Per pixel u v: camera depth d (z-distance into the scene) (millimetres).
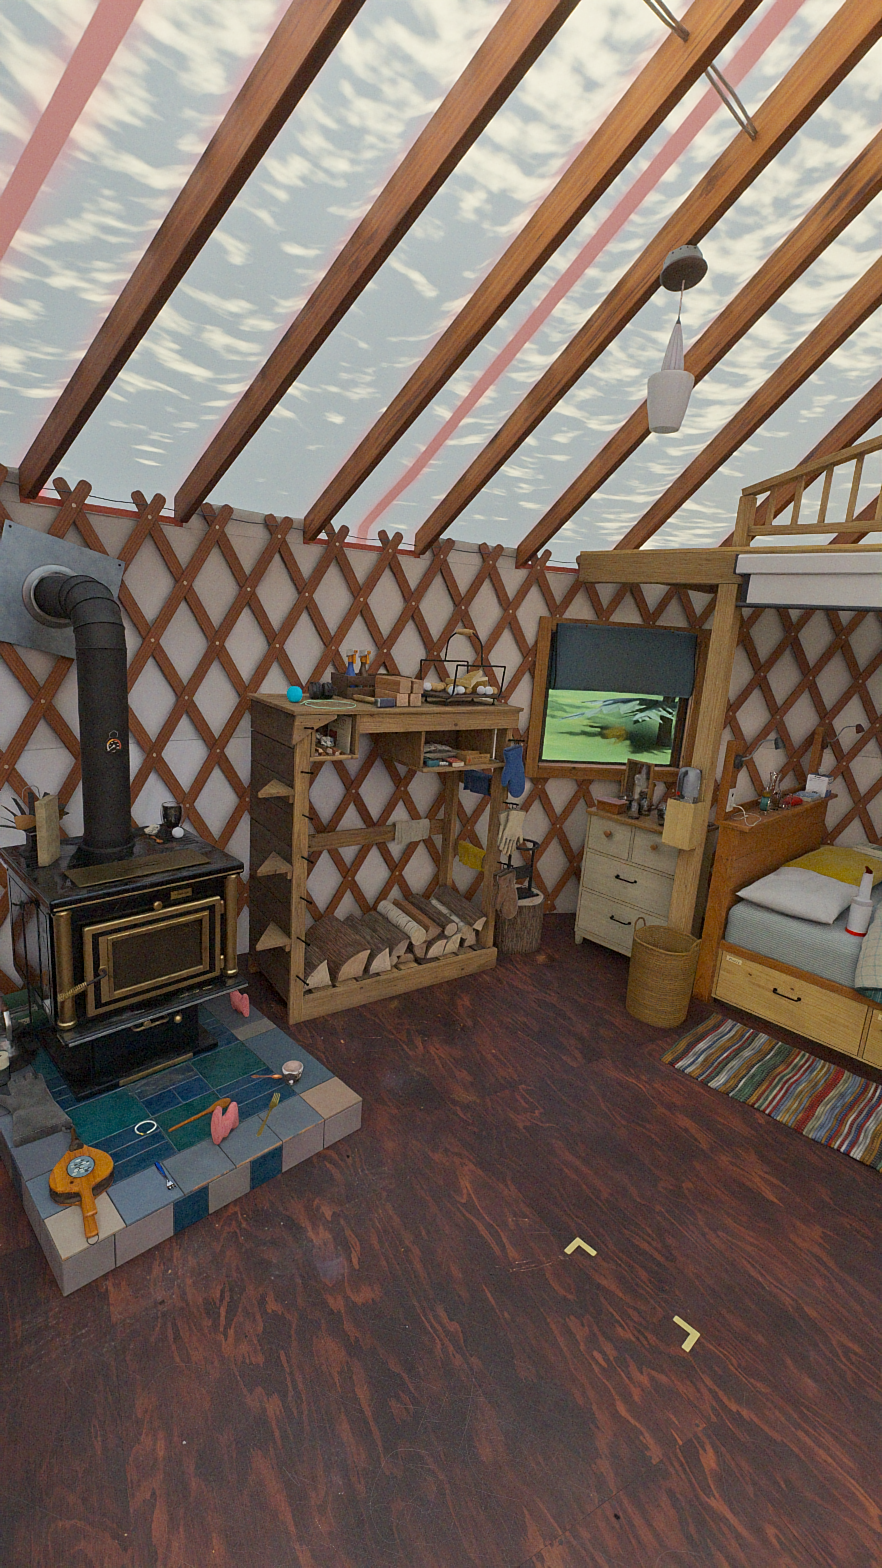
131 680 3076
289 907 3043
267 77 1442
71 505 2775
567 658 4129
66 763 2991
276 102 1432
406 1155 2424
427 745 3591
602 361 2534
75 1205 1976
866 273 2237
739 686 4409
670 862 3673
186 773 3372
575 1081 2892
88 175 1582
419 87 1548
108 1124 2297
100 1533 1384
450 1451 1565
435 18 1416
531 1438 1602
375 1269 1990
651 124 1623
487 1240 2111
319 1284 1934
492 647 4041
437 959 3655
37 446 2496
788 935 3281
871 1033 3061
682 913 3508
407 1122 2584
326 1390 1670
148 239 1819
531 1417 1644
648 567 3445
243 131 1515
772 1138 2641
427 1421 1620
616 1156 2491
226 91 1499
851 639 4305
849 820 4490
